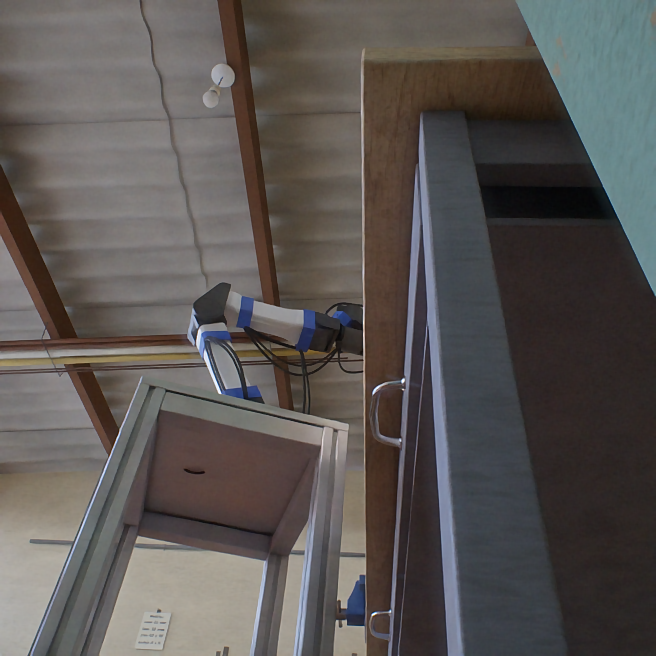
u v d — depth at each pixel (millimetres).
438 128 586
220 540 1178
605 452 755
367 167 663
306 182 2944
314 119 2734
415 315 640
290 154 2851
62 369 3368
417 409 742
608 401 692
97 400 3797
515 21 2484
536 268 573
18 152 2762
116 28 2450
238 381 1211
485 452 318
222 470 1072
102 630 1013
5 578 3873
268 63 2542
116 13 2382
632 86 268
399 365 869
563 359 651
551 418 717
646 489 803
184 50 2500
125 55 2496
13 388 3833
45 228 3092
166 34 2489
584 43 335
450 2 2385
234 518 1181
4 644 3585
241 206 2986
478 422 332
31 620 3680
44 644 658
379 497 1104
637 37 264
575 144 576
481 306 400
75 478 4396
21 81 2596
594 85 318
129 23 2422
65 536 4071
